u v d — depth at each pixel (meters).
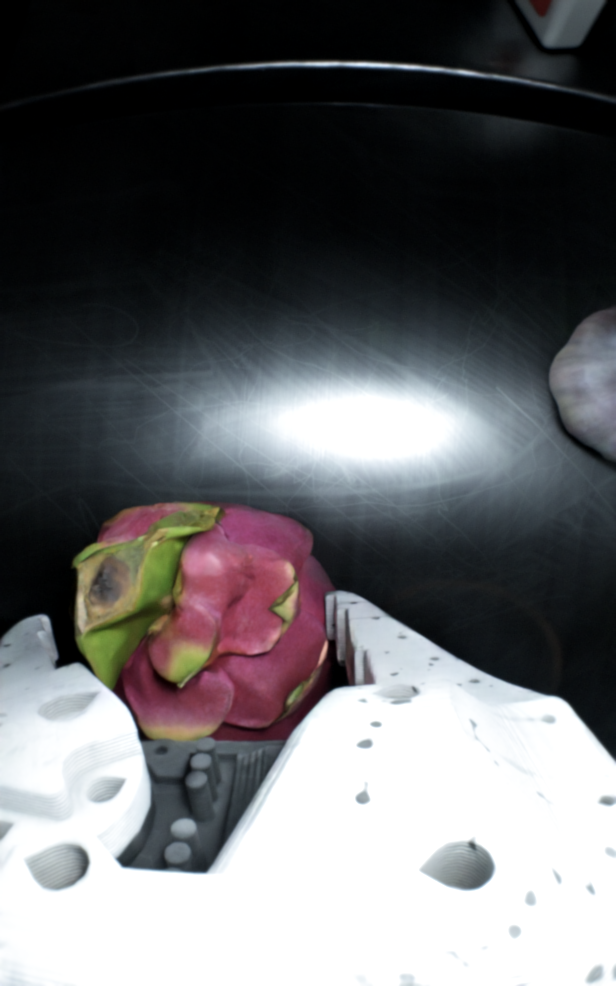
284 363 0.168
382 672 0.069
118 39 0.158
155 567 0.077
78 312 0.172
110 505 0.179
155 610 0.081
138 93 0.171
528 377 0.162
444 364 0.164
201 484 0.175
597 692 0.171
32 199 0.169
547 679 0.172
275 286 0.166
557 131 0.150
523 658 0.172
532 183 0.154
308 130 0.158
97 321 0.172
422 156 0.156
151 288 0.169
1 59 1.020
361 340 0.166
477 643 0.173
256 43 0.155
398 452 0.168
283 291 0.166
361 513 0.172
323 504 0.172
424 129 0.155
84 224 0.169
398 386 0.166
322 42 0.153
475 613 0.172
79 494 0.179
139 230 0.167
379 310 0.164
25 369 0.176
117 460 0.177
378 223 0.160
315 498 0.172
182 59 0.158
